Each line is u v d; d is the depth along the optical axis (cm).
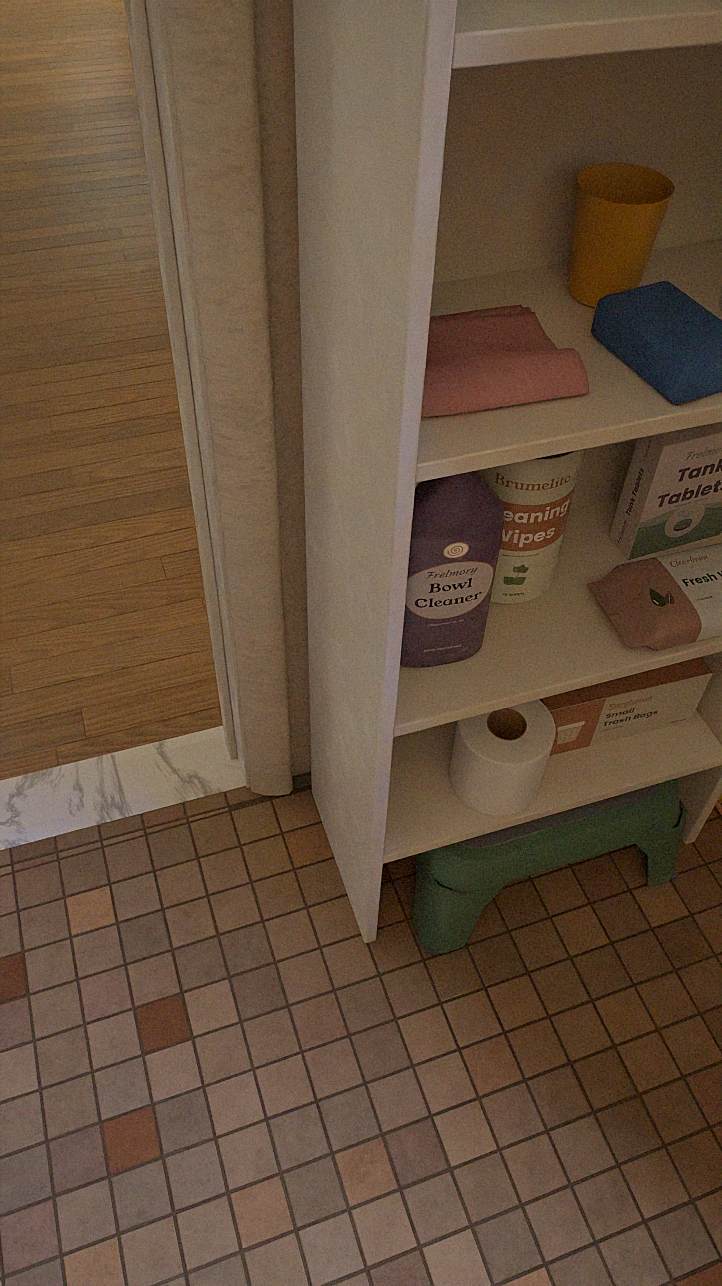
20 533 168.9
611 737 116.5
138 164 267.6
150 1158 104.6
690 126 78.9
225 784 135.7
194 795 134.5
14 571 162.8
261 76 69.4
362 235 60.7
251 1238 99.9
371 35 51.8
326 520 88.3
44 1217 100.7
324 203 66.9
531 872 113.8
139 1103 108.3
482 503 79.5
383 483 68.4
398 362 59.6
